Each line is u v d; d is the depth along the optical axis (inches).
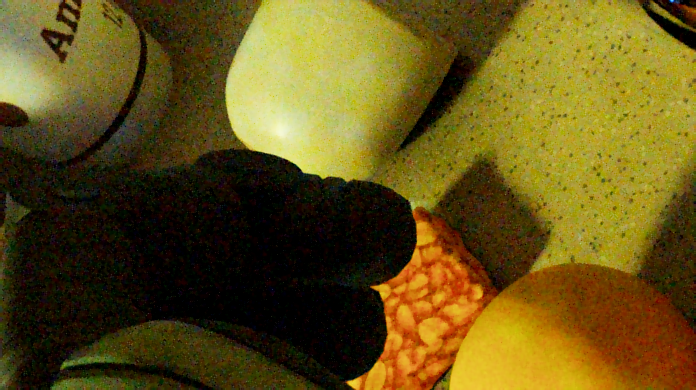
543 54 18.01
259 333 6.76
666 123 16.40
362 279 9.69
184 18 23.27
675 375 13.22
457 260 16.80
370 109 17.55
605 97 17.11
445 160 18.37
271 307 10.11
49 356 6.94
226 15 22.58
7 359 7.09
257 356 6.50
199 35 22.83
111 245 8.22
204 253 9.18
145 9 24.10
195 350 6.46
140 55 22.25
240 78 17.88
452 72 18.91
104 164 22.58
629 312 13.35
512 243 17.14
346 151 17.70
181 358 6.42
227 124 21.49
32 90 20.89
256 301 10.08
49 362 6.89
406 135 18.36
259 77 17.65
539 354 13.17
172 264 9.03
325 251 9.56
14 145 21.86
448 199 18.07
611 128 16.87
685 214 15.76
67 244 8.07
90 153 22.26
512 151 17.71
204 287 9.44
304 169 17.86
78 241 8.11
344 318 10.10
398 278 17.28
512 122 17.89
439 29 19.38
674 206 15.89
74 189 8.86
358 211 9.57
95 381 6.49
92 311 7.35
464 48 18.94
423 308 16.83
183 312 9.84
